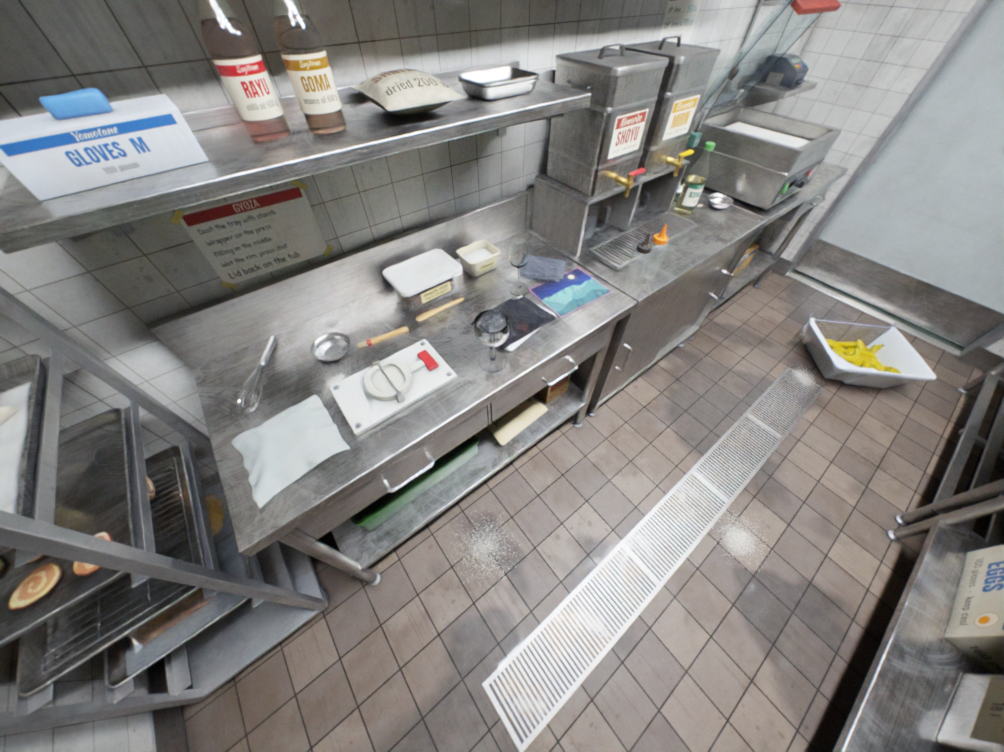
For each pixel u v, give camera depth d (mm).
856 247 2247
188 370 946
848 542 1380
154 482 903
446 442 909
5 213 455
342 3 696
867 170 2043
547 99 819
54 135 452
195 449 1106
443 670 1130
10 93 526
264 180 561
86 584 594
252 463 737
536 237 1368
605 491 1514
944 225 1907
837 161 2036
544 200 1264
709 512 1456
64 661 655
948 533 1188
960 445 1472
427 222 1129
